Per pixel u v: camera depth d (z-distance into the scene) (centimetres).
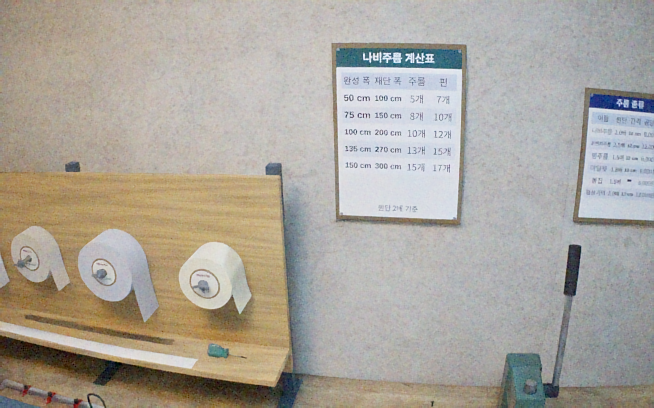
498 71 115.5
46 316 146.7
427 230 131.8
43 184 132.5
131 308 140.4
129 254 126.2
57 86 137.2
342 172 129.2
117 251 123.4
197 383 148.1
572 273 99.6
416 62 117.0
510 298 133.8
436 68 116.7
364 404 139.1
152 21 126.0
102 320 144.4
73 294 143.5
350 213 132.4
